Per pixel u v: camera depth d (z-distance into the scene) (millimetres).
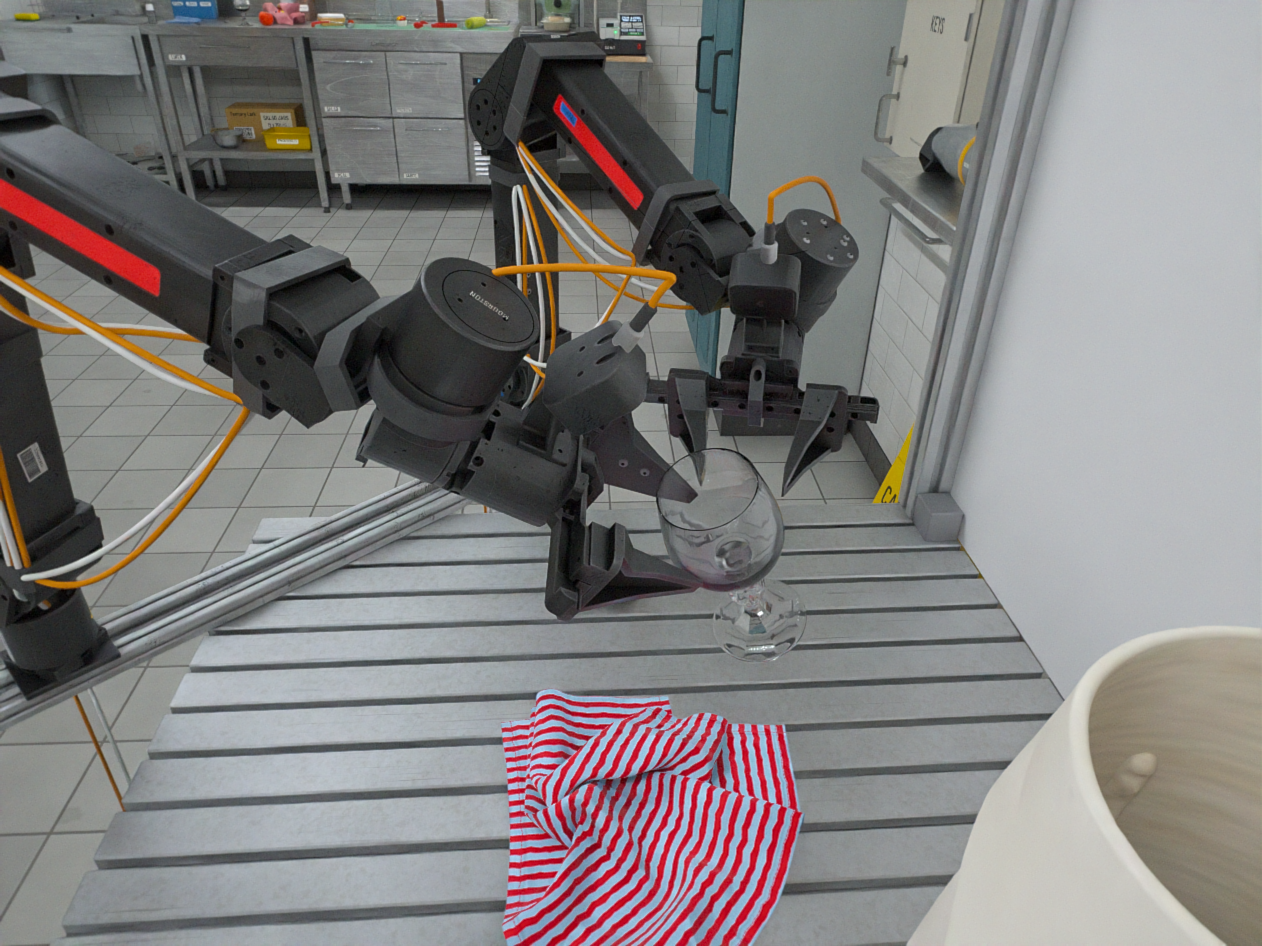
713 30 2502
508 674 745
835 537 925
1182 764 334
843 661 767
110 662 724
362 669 747
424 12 4746
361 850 607
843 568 880
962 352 862
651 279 3975
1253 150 521
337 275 462
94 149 473
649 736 651
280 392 441
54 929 1366
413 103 4511
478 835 612
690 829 617
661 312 3633
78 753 1654
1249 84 523
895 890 584
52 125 474
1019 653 780
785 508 969
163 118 4505
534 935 543
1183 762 334
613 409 431
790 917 566
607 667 755
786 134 2273
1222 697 304
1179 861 371
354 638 779
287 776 651
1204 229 562
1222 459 550
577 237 787
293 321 426
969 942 268
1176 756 332
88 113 4934
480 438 456
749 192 2345
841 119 2261
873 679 752
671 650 779
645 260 755
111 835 606
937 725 708
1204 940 199
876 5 2127
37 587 624
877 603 835
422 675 742
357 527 910
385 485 2468
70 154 461
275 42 4330
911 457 945
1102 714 307
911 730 702
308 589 835
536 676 744
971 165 793
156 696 1780
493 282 434
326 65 4396
